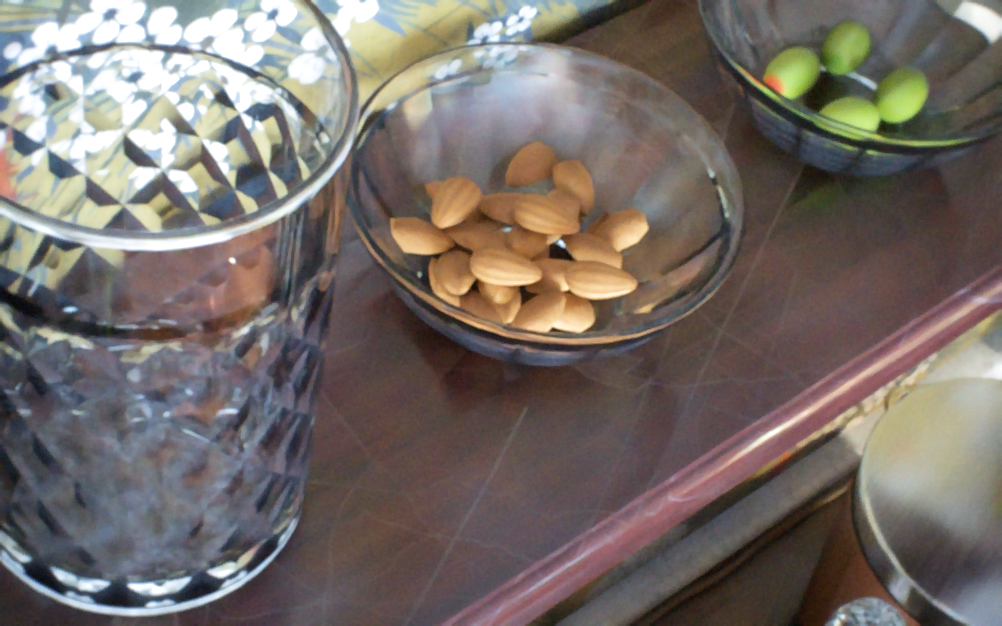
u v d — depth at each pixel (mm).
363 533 519
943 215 633
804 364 582
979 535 960
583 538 531
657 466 548
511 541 524
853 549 995
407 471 534
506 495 534
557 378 564
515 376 562
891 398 1069
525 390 559
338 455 534
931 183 642
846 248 616
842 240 618
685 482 551
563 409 556
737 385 572
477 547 521
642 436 554
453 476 535
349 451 536
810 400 577
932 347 614
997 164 653
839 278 607
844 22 653
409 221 566
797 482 1231
